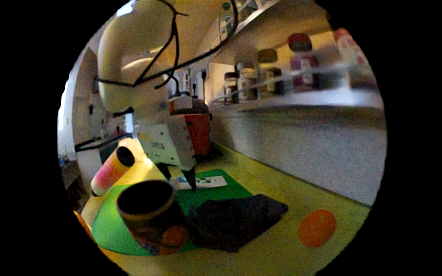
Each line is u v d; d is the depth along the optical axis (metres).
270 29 0.158
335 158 0.150
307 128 0.201
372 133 0.078
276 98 0.133
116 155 0.185
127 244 0.101
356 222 0.068
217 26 0.455
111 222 0.133
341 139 0.138
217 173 0.380
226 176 0.357
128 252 0.085
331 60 0.121
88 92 1.118
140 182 0.148
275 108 0.265
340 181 0.137
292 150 0.240
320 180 0.178
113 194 0.227
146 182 0.153
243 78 0.240
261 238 0.142
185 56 0.869
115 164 0.183
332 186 0.152
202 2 0.304
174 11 0.109
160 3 0.077
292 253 0.098
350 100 0.057
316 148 0.186
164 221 0.099
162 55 0.772
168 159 0.215
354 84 0.061
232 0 0.089
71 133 0.728
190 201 0.244
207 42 0.597
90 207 0.141
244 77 0.238
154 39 0.122
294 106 0.217
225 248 0.123
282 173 0.253
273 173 0.278
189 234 0.141
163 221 0.098
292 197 0.225
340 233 0.084
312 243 0.085
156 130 0.190
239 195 0.260
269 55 0.171
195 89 0.903
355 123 0.110
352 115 0.113
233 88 0.303
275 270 0.078
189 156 0.226
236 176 0.360
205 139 0.488
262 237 0.144
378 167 0.059
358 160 0.106
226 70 0.451
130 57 1.710
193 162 0.231
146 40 0.113
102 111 1.767
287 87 0.227
